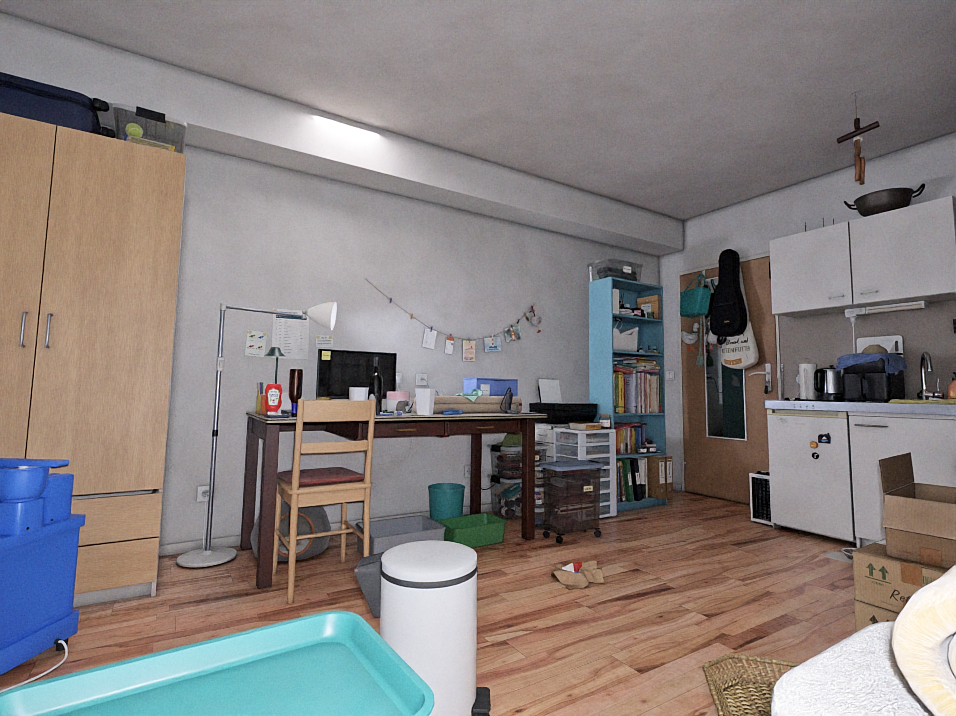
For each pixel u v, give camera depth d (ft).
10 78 6.557
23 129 6.333
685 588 7.299
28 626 4.953
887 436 8.978
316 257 10.095
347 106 9.284
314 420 6.866
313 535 7.418
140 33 7.457
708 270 14.292
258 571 7.063
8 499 4.806
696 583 7.499
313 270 10.045
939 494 5.945
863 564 5.374
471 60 7.942
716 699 4.305
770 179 12.152
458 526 9.664
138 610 6.325
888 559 5.201
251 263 9.440
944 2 6.657
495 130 10.056
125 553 6.588
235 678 2.101
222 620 6.083
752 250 13.247
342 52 7.801
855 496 9.339
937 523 4.916
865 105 9.020
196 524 8.679
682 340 14.888
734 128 9.853
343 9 6.920
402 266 11.088
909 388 10.242
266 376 9.442
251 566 7.934
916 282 9.516
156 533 6.780
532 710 4.451
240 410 9.167
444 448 11.329
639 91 8.692
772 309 11.784
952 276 9.079
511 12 6.928
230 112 8.592
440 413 9.264
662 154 10.961
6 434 6.052
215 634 5.737
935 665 1.033
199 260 8.983
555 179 12.324
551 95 8.845
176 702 1.937
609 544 9.363
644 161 11.303
